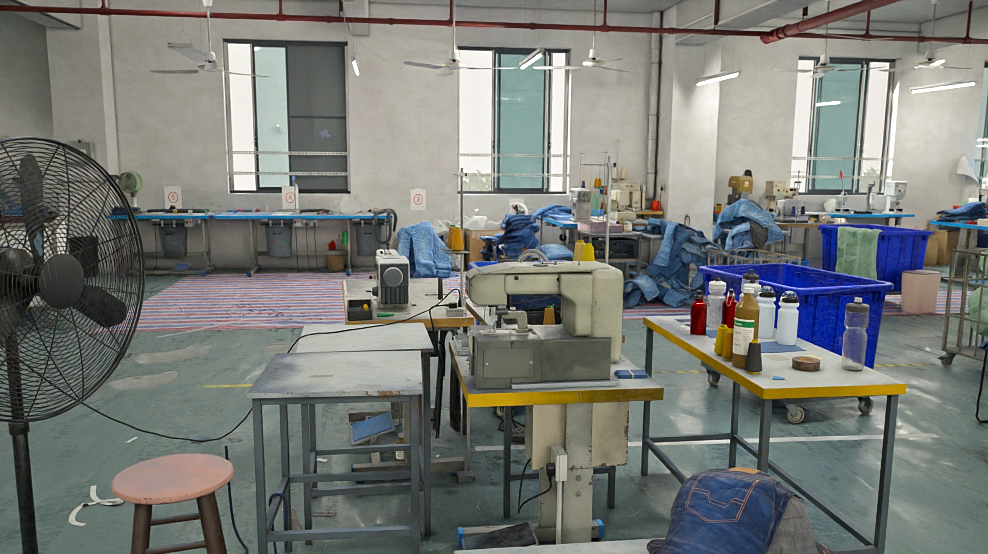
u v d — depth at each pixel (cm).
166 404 461.7
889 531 309.0
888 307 799.7
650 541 199.8
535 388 234.8
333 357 274.3
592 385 237.0
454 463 358.3
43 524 308.7
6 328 211.9
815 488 349.6
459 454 386.6
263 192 1048.5
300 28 1013.5
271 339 632.3
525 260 522.1
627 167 1103.6
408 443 340.9
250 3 1000.3
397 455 376.6
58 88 947.4
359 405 463.0
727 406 467.3
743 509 187.0
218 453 385.2
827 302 424.5
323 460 376.6
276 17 816.9
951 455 391.1
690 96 1034.3
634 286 793.8
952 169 1175.0
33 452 384.4
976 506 332.5
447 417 442.6
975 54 1151.5
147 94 999.7
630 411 456.2
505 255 833.7
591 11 1062.8
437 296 395.3
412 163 1060.4
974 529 311.4
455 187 1073.7
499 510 324.7
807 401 433.5
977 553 292.1
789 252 1158.5
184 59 999.5
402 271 350.6
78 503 327.8
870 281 450.9
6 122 981.5
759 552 180.8
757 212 850.2
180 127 1011.5
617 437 262.4
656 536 303.2
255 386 238.2
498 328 248.7
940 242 1144.0
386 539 298.9
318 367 260.9
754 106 1116.1
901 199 1118.5
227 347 603.9
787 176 1139.6
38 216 221.3
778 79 1114.9
